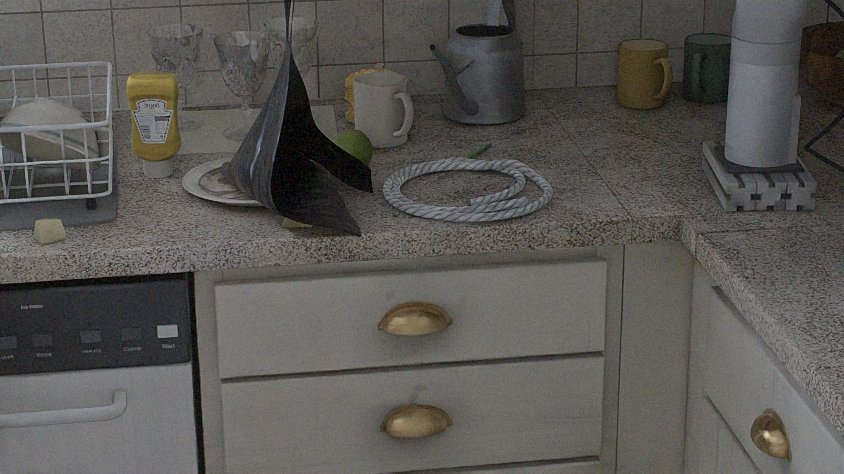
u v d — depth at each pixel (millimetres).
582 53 2790
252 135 2245
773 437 1914
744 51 2223
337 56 2729
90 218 2226
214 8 2672
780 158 2267
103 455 2238
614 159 2449
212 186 2335
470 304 2244
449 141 2537
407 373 2267
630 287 2295
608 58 2800
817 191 2311
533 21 2757
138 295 2158
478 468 2344
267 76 2724
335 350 2239
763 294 1976
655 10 2782
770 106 2235
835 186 2330
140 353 2187
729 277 2044
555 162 2439
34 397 2193
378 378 2263
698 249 2162
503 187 2339
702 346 2281
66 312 2152
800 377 1823
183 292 2166
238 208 2270
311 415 2268
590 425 2337
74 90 2686
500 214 2210
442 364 2284
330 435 2283
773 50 2207
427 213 2220
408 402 2282
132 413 2222
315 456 2291
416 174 2378
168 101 2352
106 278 2168
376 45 2732
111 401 2212
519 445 2332
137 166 2440
